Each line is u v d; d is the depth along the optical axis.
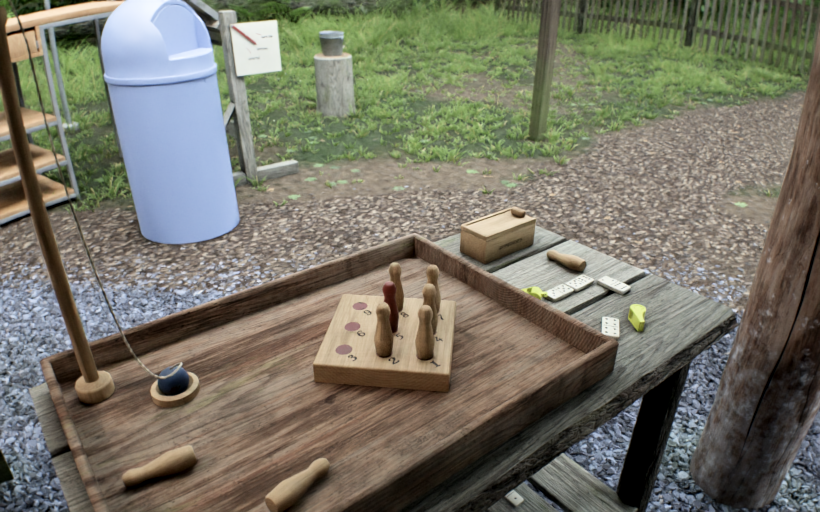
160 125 2.436
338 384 0.732
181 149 2.509
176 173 2.545
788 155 3.858
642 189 3.290
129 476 0.584
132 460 0.624
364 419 0.678
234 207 2.847
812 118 1.038
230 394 0.718
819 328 1.143
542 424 0.689
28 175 0.575
